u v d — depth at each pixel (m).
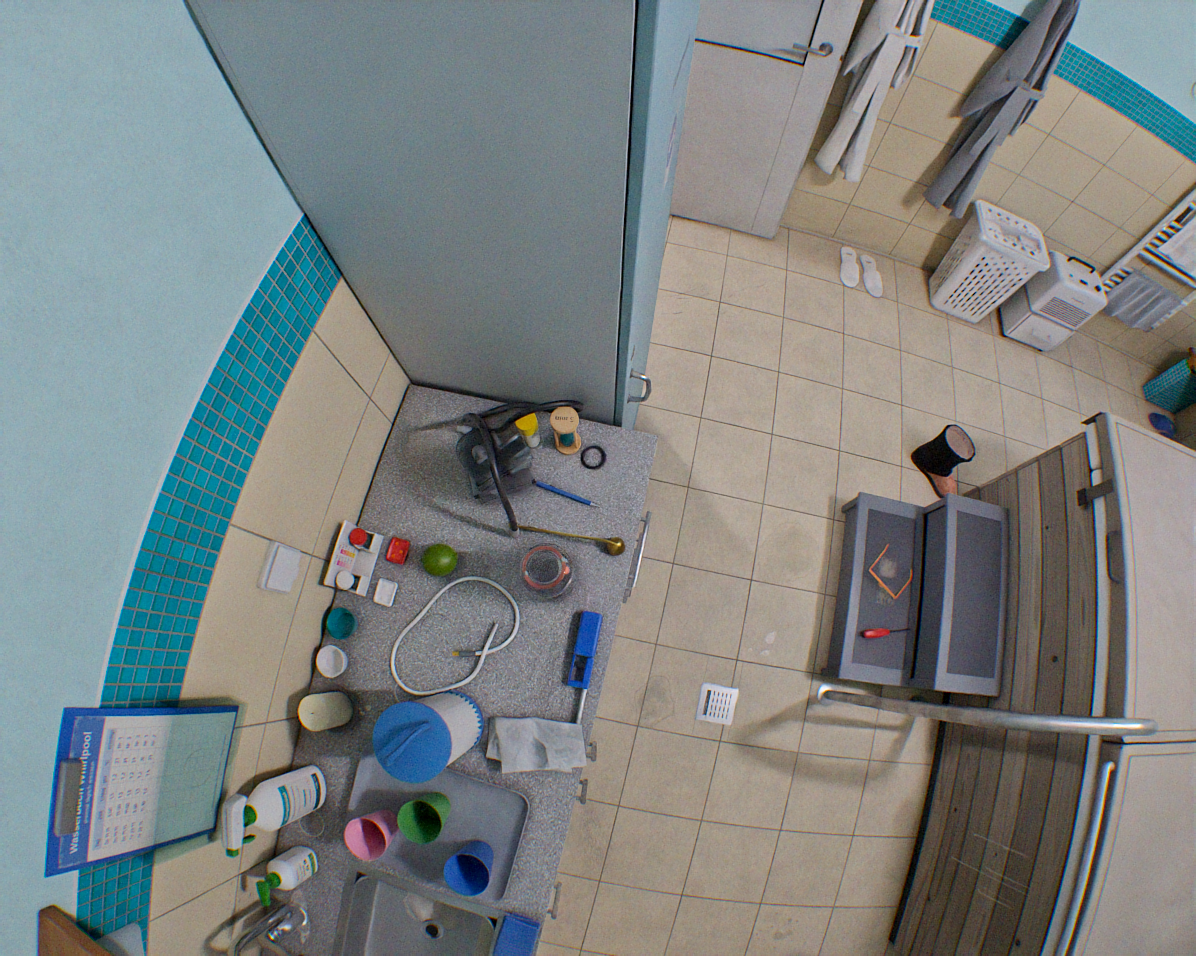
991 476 2.016
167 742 0.508
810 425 2.074
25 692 0.309
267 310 0.625
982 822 1.227
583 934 1.429
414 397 1.114
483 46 0.373
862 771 1.628
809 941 1.404
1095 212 1.647
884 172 1.958
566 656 0.944
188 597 0.566
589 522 1.030
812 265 2.360
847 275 2.305
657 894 1.486
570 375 0.951
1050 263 1.862
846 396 2.123
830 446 2.045
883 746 1.657
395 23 0.353
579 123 0.444
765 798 1.606
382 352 0.983
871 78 1.436
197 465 0.557
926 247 2.269
